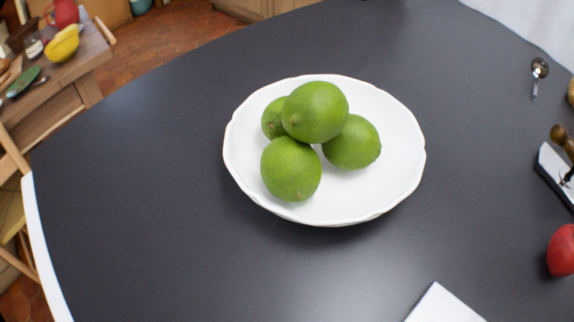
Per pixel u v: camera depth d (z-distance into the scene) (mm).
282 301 266
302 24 625
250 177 332
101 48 685
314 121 272
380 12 700
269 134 334
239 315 255
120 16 2445
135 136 400
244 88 468
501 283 265
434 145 399
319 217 306
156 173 359
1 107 548
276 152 291
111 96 466
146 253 289
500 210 329
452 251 297
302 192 292
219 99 451
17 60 704
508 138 416
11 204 675
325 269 288
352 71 505
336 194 334
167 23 2476
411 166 334
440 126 424
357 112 412
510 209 329
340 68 510
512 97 495
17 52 799
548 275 260
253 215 326
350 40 581
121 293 256
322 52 544
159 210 325
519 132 428
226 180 355
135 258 284
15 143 599
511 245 295
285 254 298
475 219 322
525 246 292
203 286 272
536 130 435
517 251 289
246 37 583
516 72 570
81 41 744
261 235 311
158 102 449
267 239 309
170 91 467
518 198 340
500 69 566
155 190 342
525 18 702
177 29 2360
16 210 663
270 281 279
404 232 314
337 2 729
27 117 604
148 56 2070
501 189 350
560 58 665
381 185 339
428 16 720
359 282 279
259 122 389
